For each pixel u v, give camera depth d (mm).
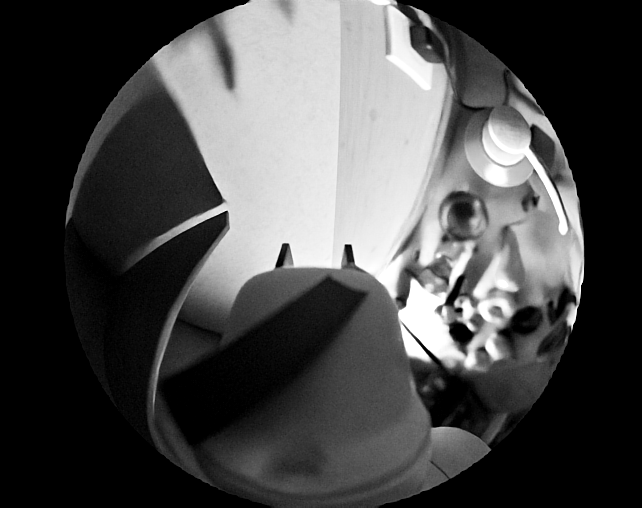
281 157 72
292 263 81
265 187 80
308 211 115
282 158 73
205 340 110
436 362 373
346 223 156
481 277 190
